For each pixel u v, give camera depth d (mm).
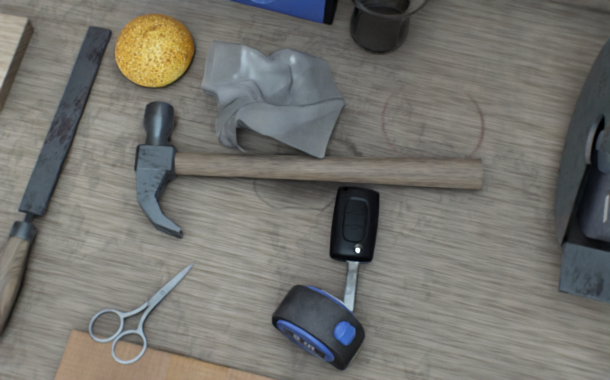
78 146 742
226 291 694
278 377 668
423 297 698
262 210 724
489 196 736
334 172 719
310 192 732
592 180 651
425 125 762
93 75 763
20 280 676
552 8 817
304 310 625
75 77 761
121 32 764
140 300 689
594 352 684
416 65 786
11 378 661
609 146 580
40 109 755
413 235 719
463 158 728
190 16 800
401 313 692
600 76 647
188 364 665
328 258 709
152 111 729
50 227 712
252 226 718
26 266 697
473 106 771
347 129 757
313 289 639
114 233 711
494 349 683
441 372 674
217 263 704
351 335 622
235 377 662
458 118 766
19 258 678
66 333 676
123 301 688
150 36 747
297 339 647
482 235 721
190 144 746
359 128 758
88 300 688
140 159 713
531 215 730
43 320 680
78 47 782
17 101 758
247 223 719
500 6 816
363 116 763
